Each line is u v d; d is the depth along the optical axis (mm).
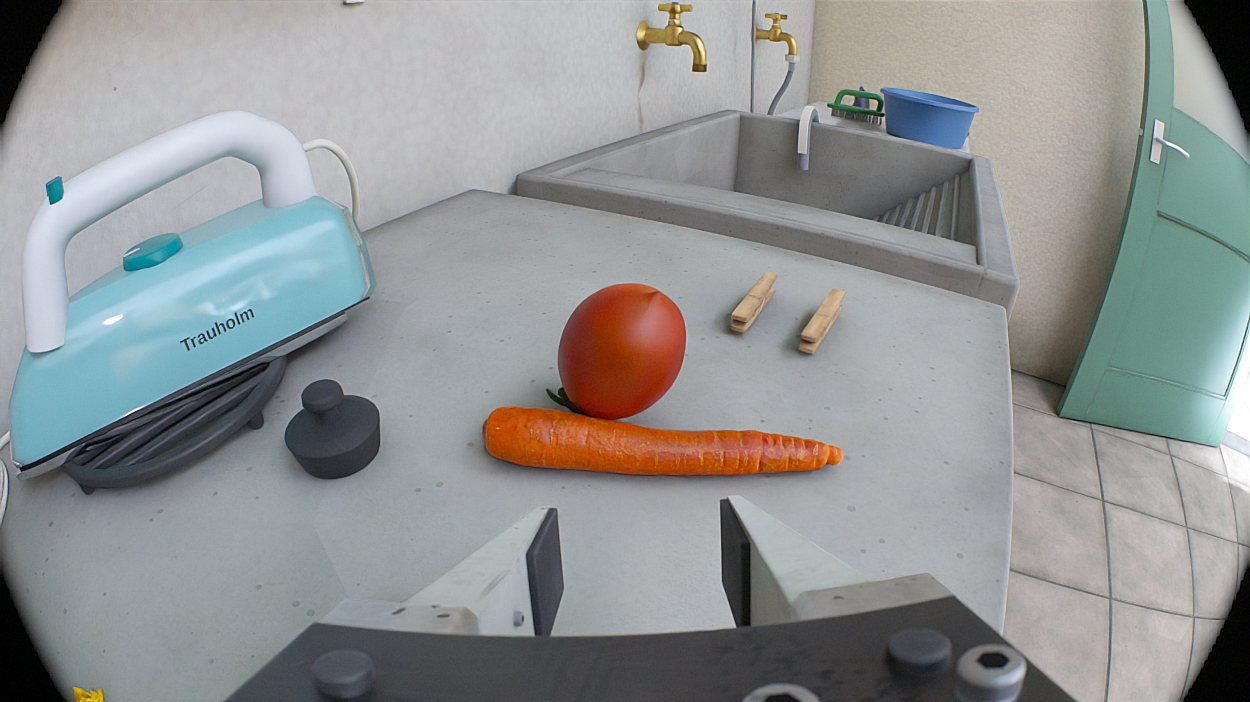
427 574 215
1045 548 1216
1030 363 1896
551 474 267
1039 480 1437
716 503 252
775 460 257
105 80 283
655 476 267
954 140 1199
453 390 324
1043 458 1513
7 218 230
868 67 1768
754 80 1427
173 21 318
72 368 217
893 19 1641
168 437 250
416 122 588
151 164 241
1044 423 1659
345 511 241
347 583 208
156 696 143
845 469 269
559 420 260
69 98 256
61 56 227
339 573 211
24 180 238
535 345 366
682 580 216
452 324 389
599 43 824
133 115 321
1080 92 1394
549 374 338
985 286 495
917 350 364
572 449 256
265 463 264
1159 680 755
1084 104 1404
